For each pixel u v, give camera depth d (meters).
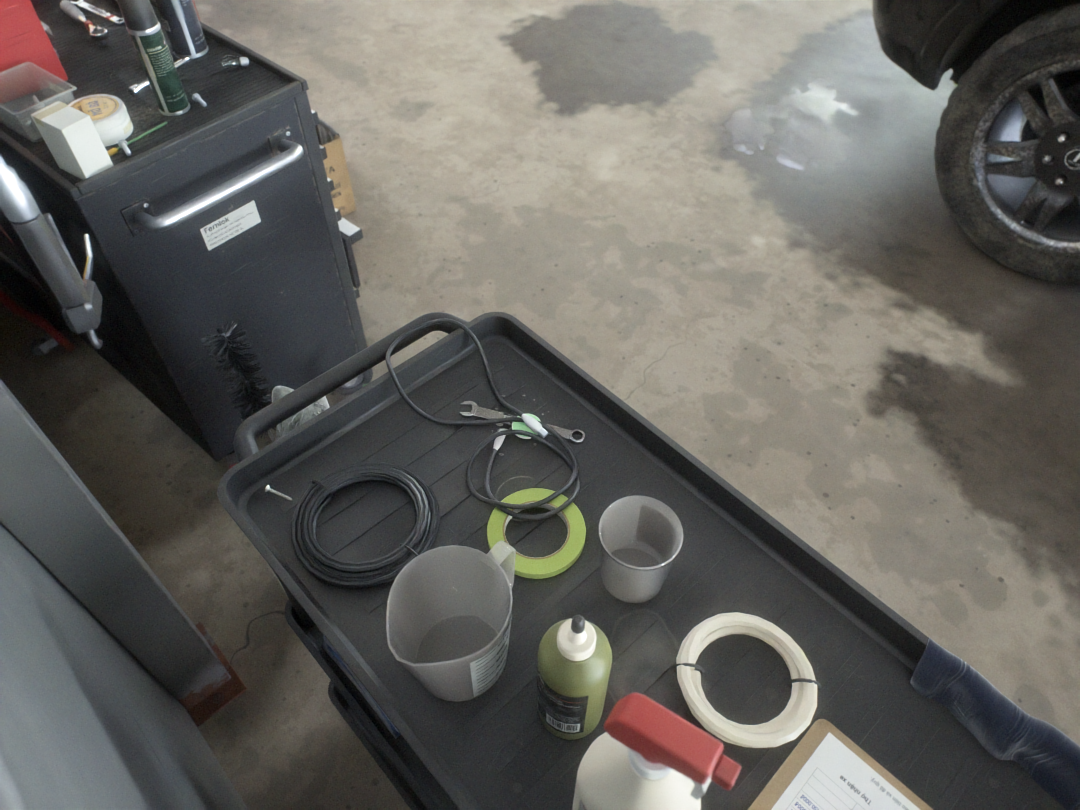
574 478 0.997
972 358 2.264
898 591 1.808
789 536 0.915
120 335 1.713
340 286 1.849
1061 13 2.061
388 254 2.555
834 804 0.769
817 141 2.961
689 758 0.518
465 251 2.565
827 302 2.411
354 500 0.991
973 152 2.381
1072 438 2.084
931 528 1.912
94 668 1.003
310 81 3.236
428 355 1.103
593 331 2.334
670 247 2.577
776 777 0.785
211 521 1.923
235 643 1.729
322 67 3.307
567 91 3.192
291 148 1.474
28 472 1.048
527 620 0.890
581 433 1.054
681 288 2.452
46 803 0.534
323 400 1.249
